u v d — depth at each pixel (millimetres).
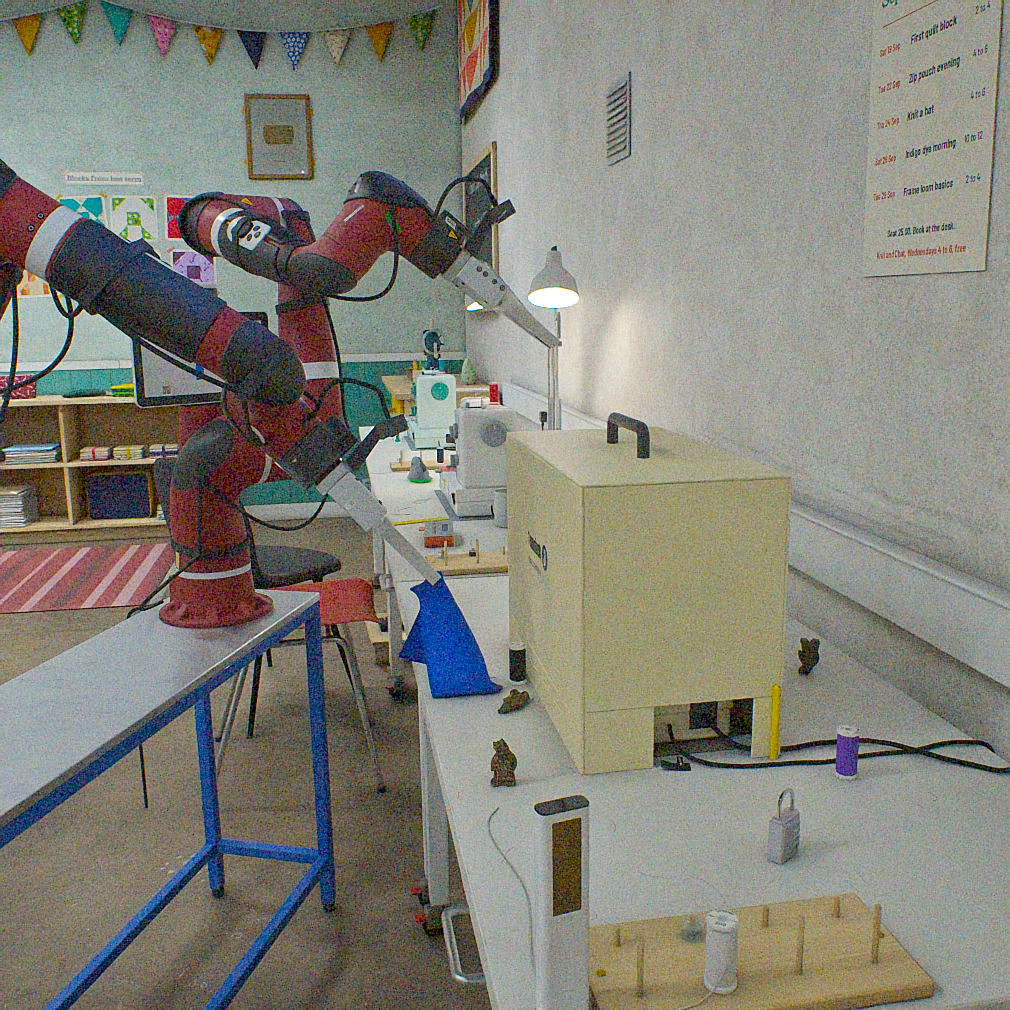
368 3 5622
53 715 1409
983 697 1273
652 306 2520
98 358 5723
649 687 1125
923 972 765
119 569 4947
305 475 1328
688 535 1099
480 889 911
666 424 2457
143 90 5503
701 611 1119
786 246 1765
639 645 1114
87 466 5801
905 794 1073
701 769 1140
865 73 1477
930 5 1304
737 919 745
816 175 1643
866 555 1468
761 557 1120
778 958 785
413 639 1419
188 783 2708
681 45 2225
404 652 1423
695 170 2180
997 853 954
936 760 1151
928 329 1354
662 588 1106
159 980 1905
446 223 1511
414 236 1483
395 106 5751
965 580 1258
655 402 2534
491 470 2493
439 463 3274
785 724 1258
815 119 1636
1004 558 1220
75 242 1123
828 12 1574
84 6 5342
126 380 5764
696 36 2133
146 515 5687
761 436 1910
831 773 1124
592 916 868
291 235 1539
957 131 1263
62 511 5823
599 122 2917
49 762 1261
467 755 1185
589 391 3185
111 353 5731
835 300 1602
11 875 2267
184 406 1783
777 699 1146
